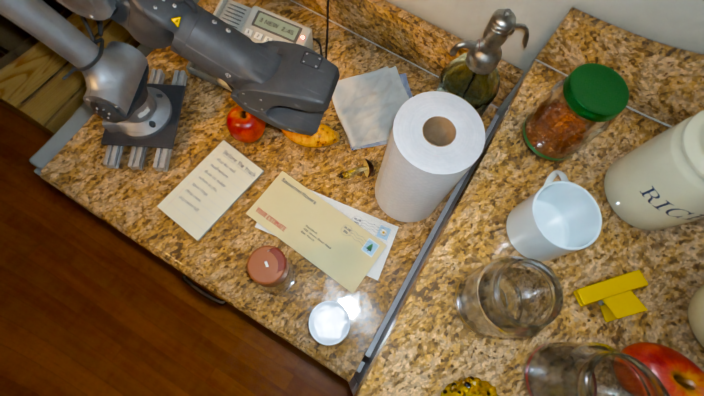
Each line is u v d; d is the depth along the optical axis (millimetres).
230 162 746
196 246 699
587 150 617
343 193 742
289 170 752
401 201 638
